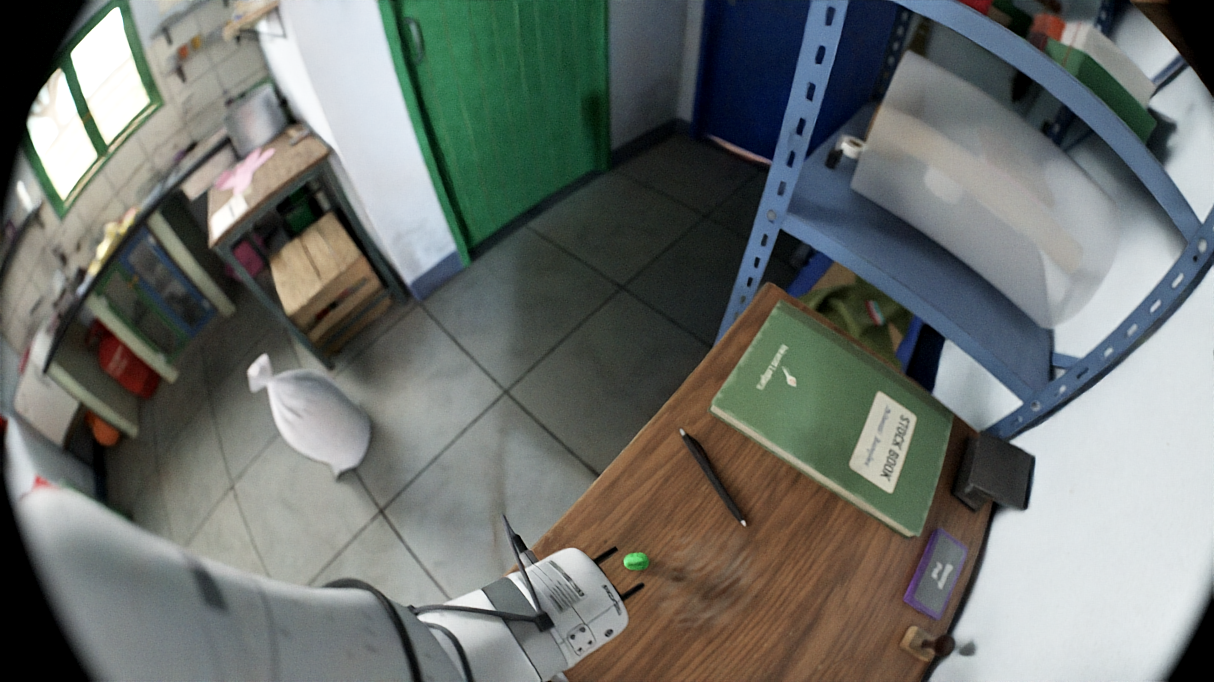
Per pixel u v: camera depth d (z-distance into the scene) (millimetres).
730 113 2041
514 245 1692
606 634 214
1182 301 115
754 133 2036
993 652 208
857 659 299
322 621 74
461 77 1118
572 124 1687
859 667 292
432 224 1353
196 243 1255
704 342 1424
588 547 387
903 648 291
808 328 516
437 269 1499
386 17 725
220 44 888
